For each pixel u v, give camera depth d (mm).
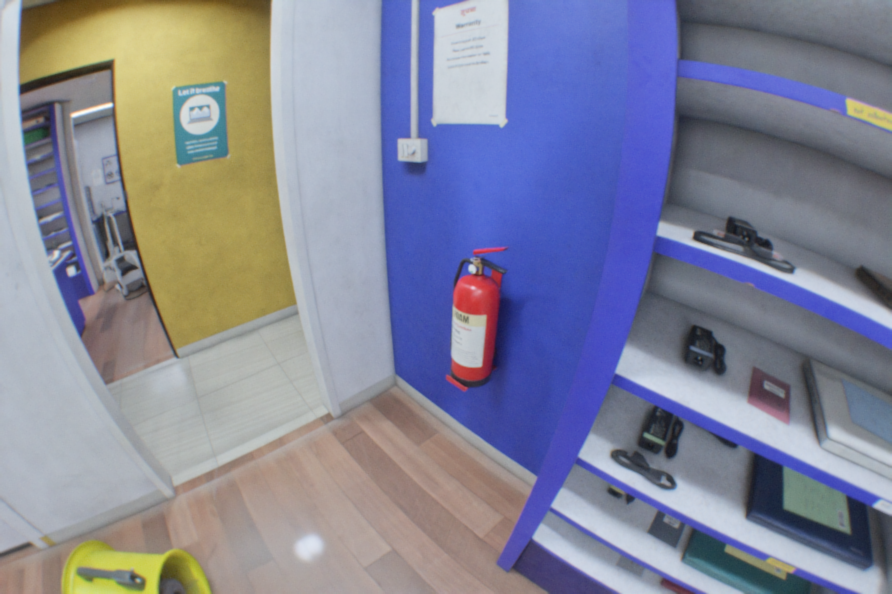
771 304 476
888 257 237
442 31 873
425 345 1506
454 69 902
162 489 953
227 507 1042
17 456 425
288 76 910
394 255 1462
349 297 1446
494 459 1394
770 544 269
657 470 479
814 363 356
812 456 227
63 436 601
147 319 2343
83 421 671
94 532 662
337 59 1006
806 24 200
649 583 541
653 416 579
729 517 352
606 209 732
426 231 1252
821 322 385
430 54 945
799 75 288
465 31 817
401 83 1088
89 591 301
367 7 978
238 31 1445
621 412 639
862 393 252
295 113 991
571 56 643
